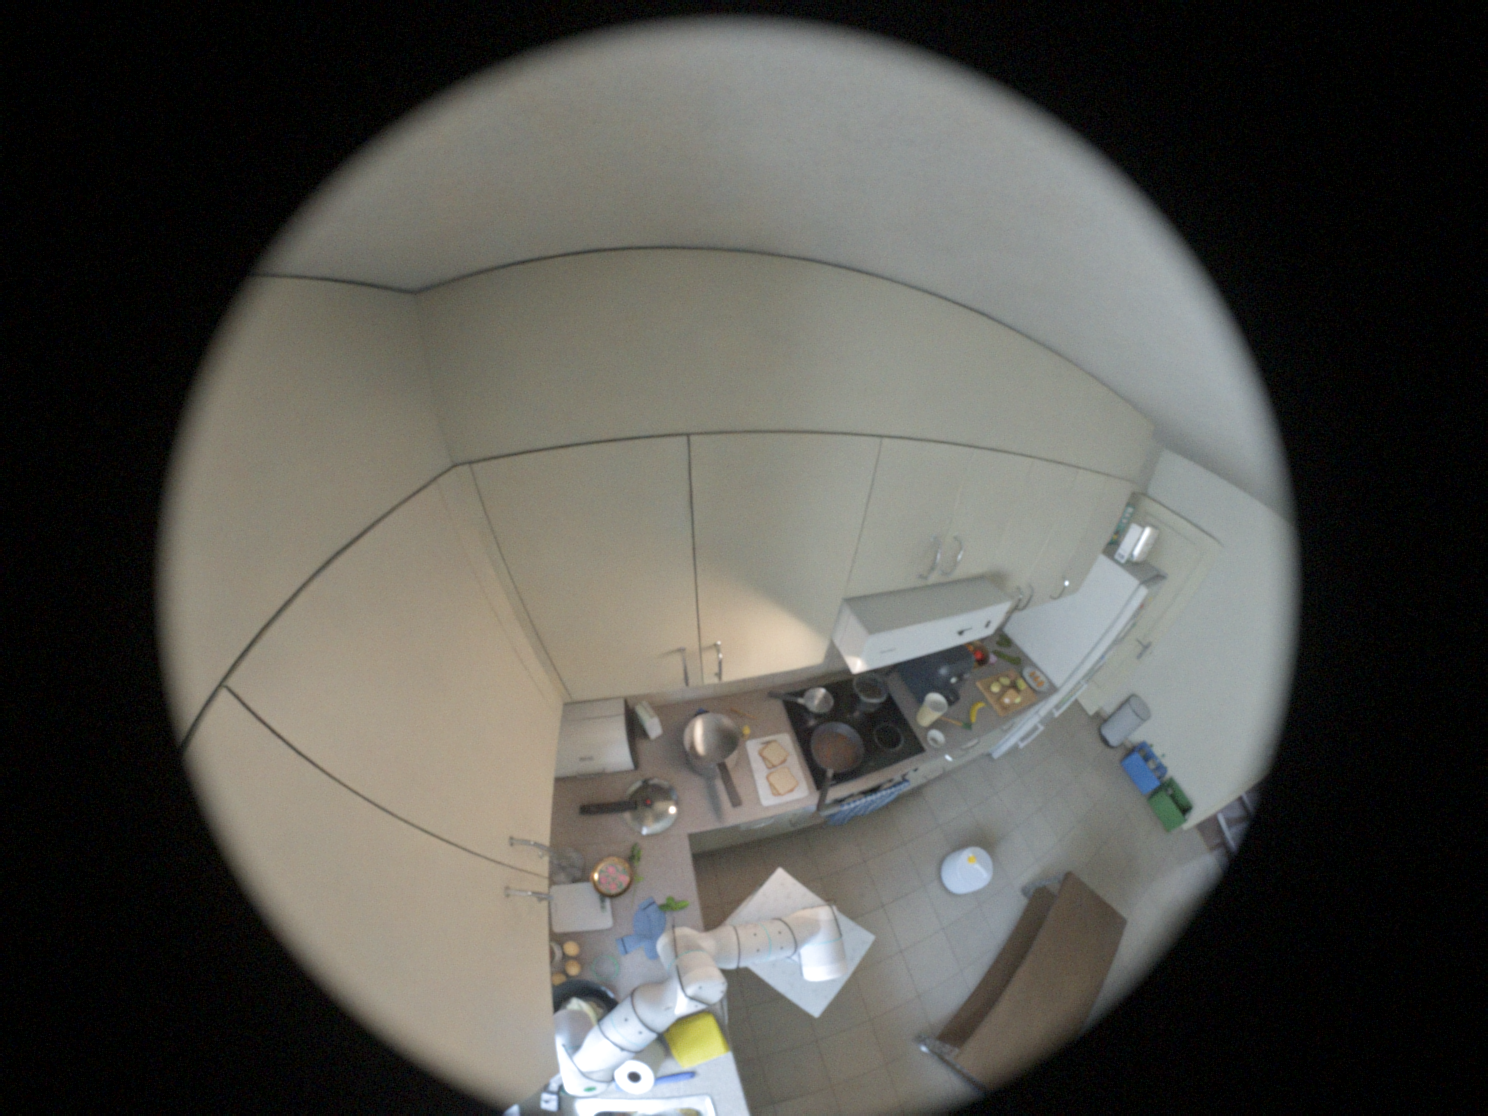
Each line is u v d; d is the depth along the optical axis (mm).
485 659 510
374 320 217
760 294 413
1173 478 1271
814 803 1136
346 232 85
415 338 306
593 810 1056
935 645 866
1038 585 1118
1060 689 1447
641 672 857
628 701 1455
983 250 220
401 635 309
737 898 1414
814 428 571
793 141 121
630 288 373
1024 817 1556
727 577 726
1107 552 1186
